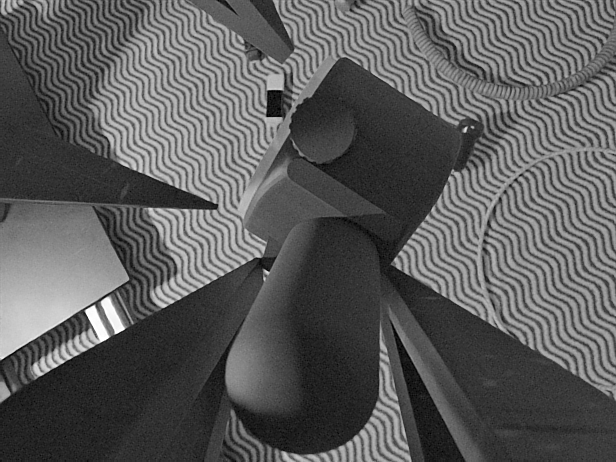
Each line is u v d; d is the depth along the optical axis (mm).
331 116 73
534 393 51
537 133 415
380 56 444
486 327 67
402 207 82
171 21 475
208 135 448
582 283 388
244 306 90
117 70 471
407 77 437
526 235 400
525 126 417
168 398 54
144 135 455
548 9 435
